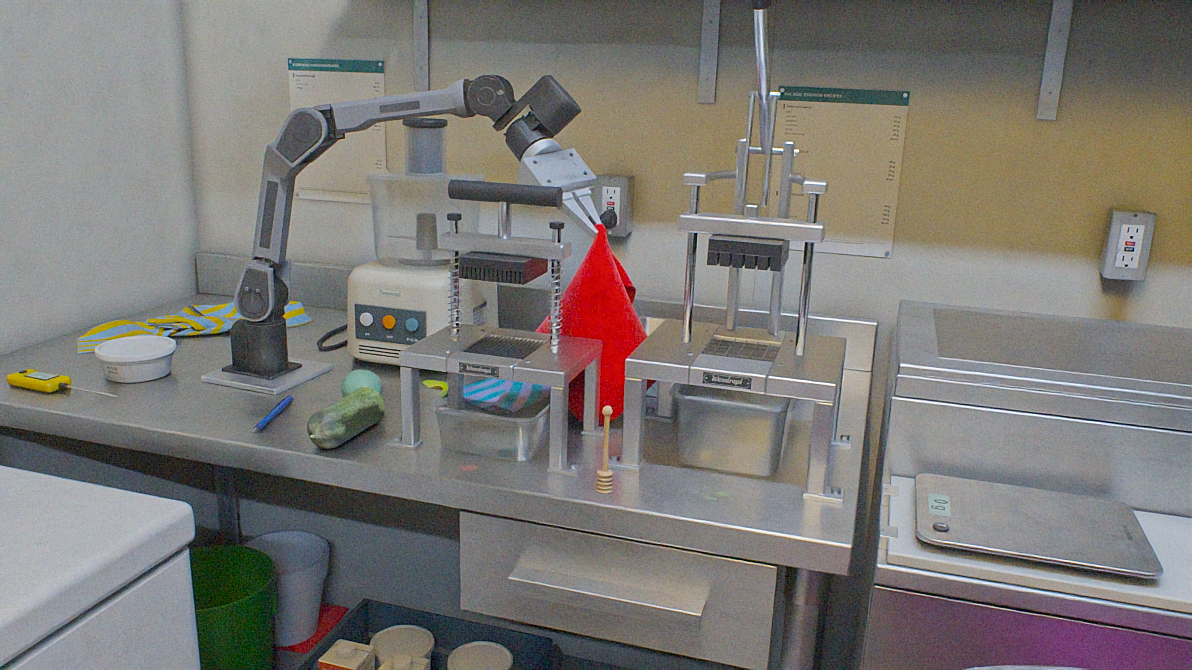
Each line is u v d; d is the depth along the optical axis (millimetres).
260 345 1506
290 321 1837
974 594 1020
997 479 1210
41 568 1025
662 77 1686
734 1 1617
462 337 1318
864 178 1625
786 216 1277
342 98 1883
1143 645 984
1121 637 989
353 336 1598
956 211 1596
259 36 1906
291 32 1882
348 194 1934
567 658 2007
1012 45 1507
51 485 1223
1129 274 1494
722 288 1751
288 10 1872
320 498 2155
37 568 1025
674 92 1687
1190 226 1496
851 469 1259
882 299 1669
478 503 1187
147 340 1565
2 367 1546
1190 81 1446
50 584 998
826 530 1088
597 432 1344
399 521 2105
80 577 1028
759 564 1098
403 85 1839
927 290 1642
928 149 1584
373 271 1573
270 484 2189
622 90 1714
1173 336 1385
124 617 1102
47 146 1672
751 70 1638
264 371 1518
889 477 1252
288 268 1533
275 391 1461
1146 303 1543
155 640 1157
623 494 1163
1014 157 1548
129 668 1118
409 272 1570
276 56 1905
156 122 1916
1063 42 1480
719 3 1621
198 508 2174
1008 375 1179
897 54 1562
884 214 1630
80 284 1778
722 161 1692
